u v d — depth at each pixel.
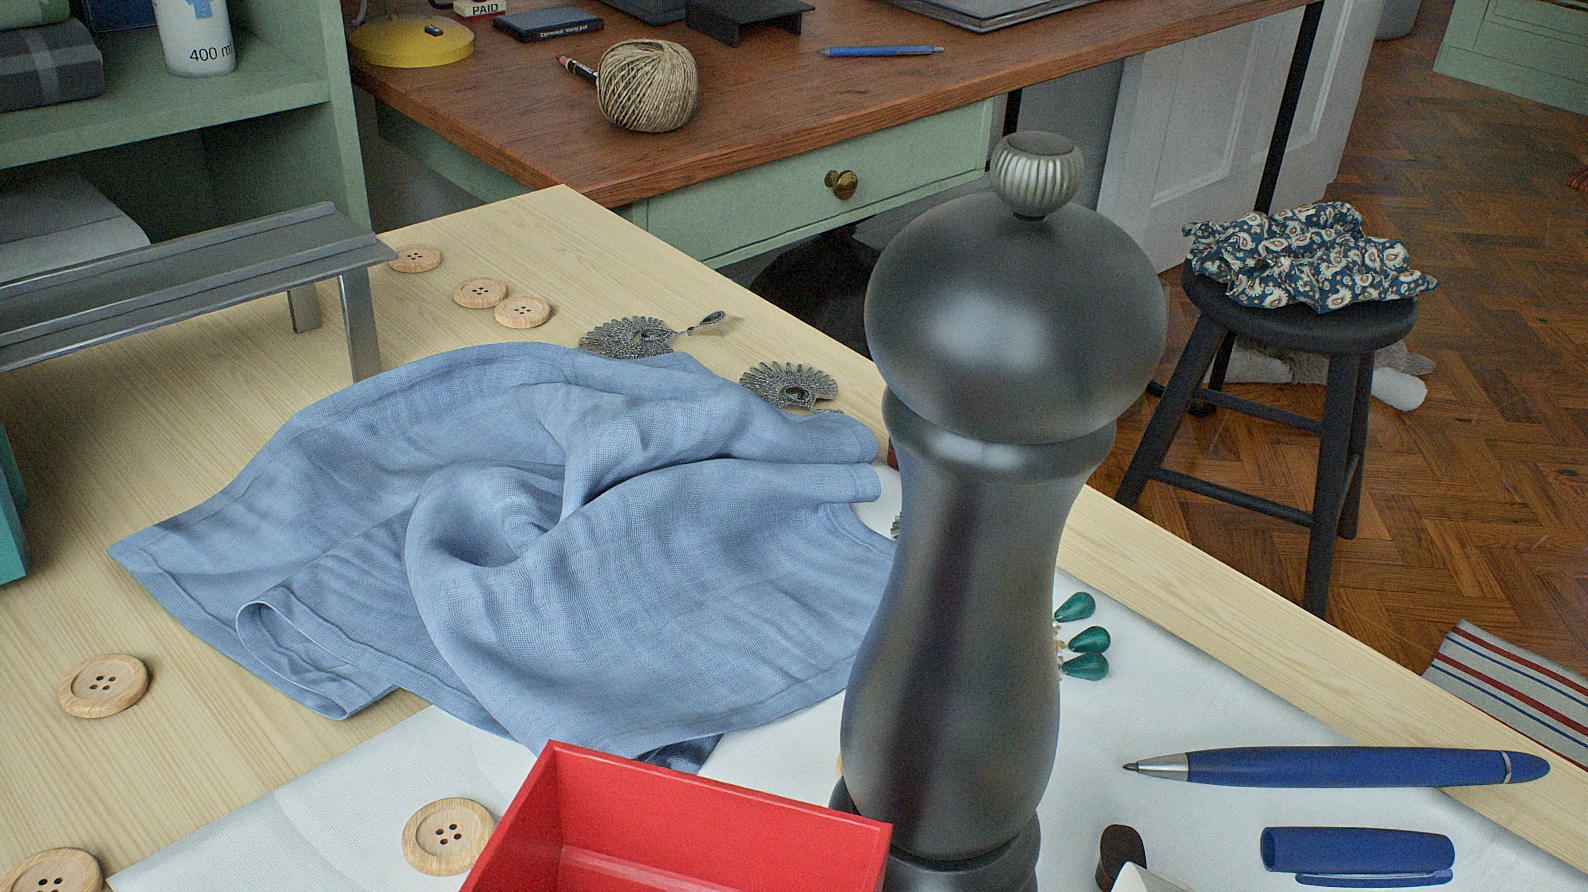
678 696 0.416
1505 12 3.745
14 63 1.049
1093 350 0.221
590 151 1.177
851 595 0.460
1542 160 3.399
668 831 0.258
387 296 0.629
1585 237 3.012
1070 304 0.219
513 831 0.241
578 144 1.189
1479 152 3.424
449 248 0.673
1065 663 0.436
